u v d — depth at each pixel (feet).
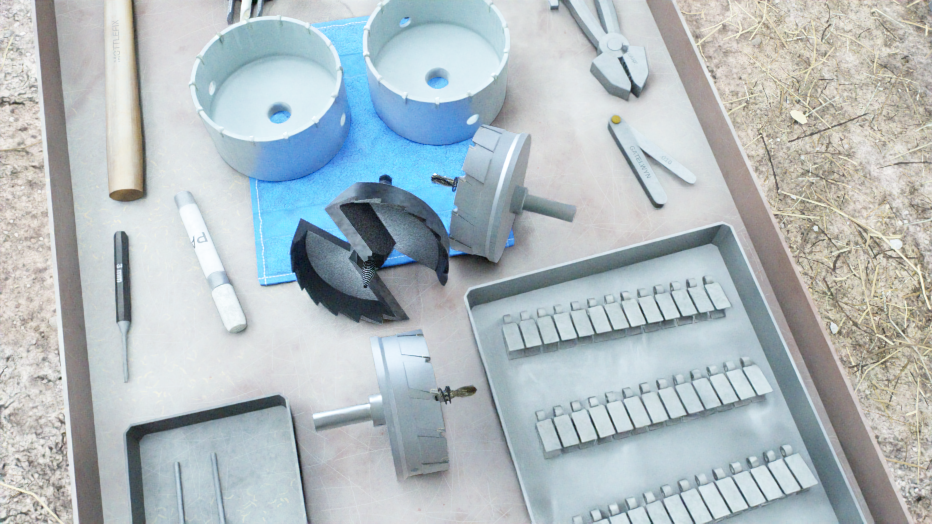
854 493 2.043
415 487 2.046
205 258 2.225
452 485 2.048
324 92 2.411
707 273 2.253
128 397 2.130
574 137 2.432
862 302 5.090
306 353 2.177
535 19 2.597
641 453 2.066
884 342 4.991
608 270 2.255
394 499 2.035
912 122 5.588
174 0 2.622
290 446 2.070
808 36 5.860
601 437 2.022
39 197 5.352
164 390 2.138
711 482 2.039
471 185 1.999
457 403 2.127
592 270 2.227
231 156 2.278
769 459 2.033
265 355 2.175
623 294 2.197
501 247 2.179
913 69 5.754
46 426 4.782
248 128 2.364
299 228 2.050
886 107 5.634
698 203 2.350
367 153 2.389
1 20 5.894
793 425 2.094
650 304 2.174
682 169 2.358
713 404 2.056
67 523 4.576
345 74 2.494
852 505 1.934
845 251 5.221
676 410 2.053
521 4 2.619
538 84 2.503
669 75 2.517
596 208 2.343
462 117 2.285
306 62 2.448
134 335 2.195
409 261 2.260
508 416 2.101
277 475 2.043
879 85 5.702
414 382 1.812
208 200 2.349
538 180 2.377
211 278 2.206
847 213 5.324
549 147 2.419
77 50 2.547
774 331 2.096
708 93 2.348
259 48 2.402
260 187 2.345
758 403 2.116
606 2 2.562
